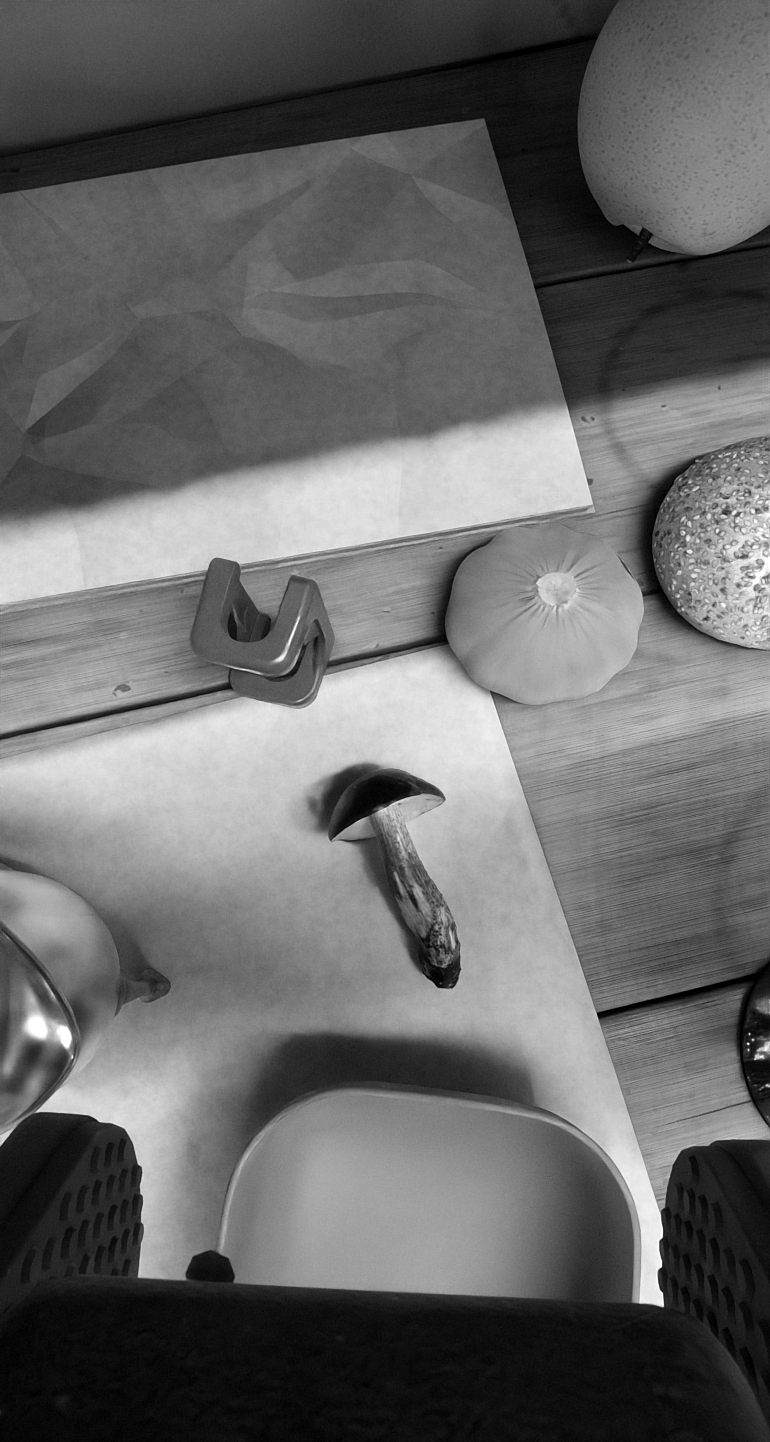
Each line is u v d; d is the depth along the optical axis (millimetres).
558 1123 211
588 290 317
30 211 320
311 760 278
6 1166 90
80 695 285
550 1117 212
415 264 312
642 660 285
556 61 343
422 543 295
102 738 281
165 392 301
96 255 314
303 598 229
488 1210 243
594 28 346
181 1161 252
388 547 293
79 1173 92
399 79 342
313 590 230
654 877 269
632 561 293
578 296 316
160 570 287
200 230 316
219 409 300
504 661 252
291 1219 240
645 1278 243
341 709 282
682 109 251
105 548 289
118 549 288
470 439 296
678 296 316
